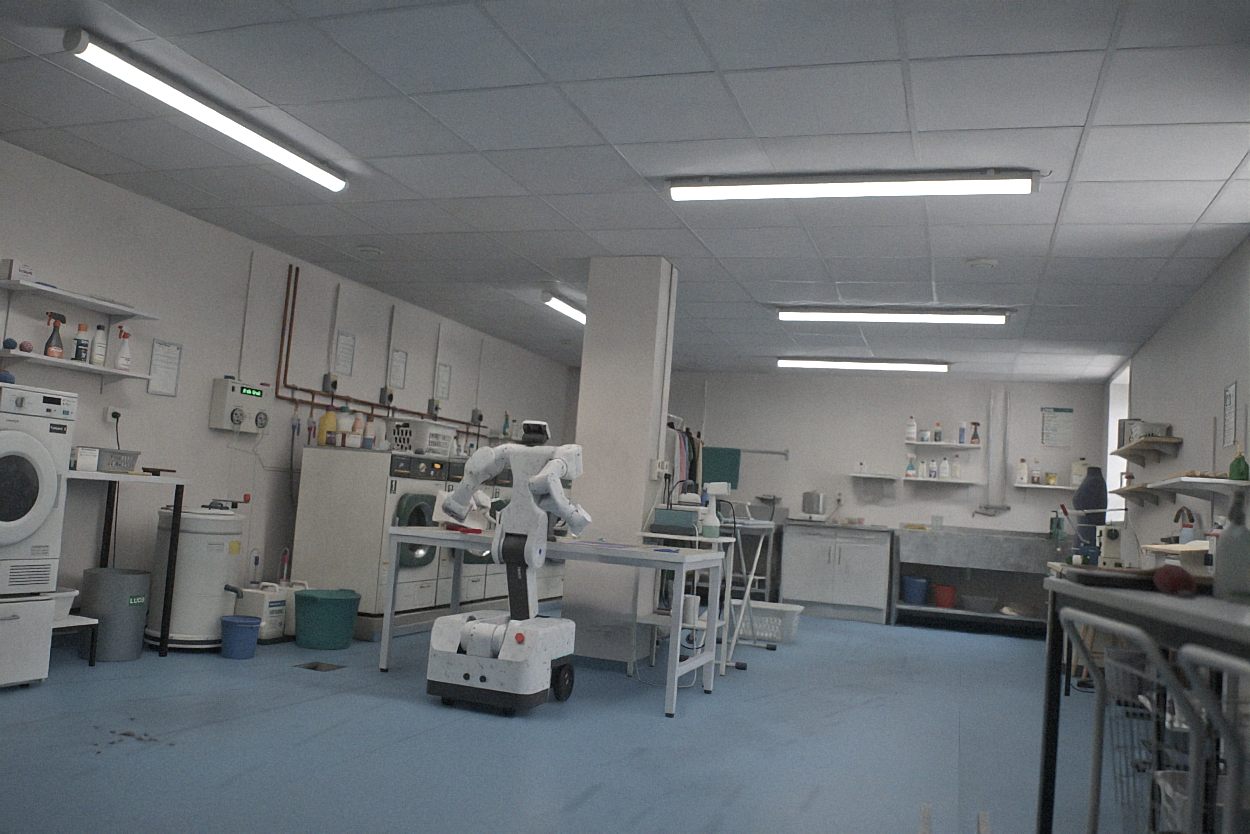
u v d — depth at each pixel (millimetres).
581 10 2901
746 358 9409
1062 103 3250
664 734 4138
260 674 4667
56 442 4000
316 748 3477
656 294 5751
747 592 6425
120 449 5200
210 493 5859
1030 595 9255
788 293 6486
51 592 4434
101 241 5016
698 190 4299
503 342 9486
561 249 5793
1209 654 1337
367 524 6029
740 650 6789
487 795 3110
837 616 9315
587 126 3827
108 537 5067
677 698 4936
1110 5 2606
